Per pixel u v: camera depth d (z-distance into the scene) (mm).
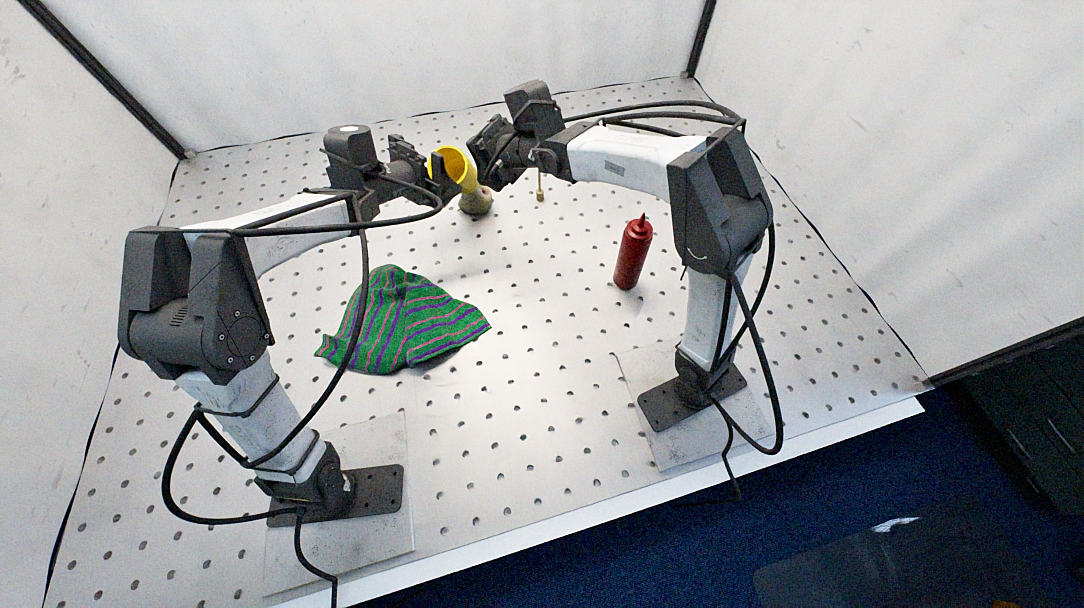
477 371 723
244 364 354
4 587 501
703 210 364
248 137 1025
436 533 590
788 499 1307
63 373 630
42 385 598
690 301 500
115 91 843
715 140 383
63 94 737
